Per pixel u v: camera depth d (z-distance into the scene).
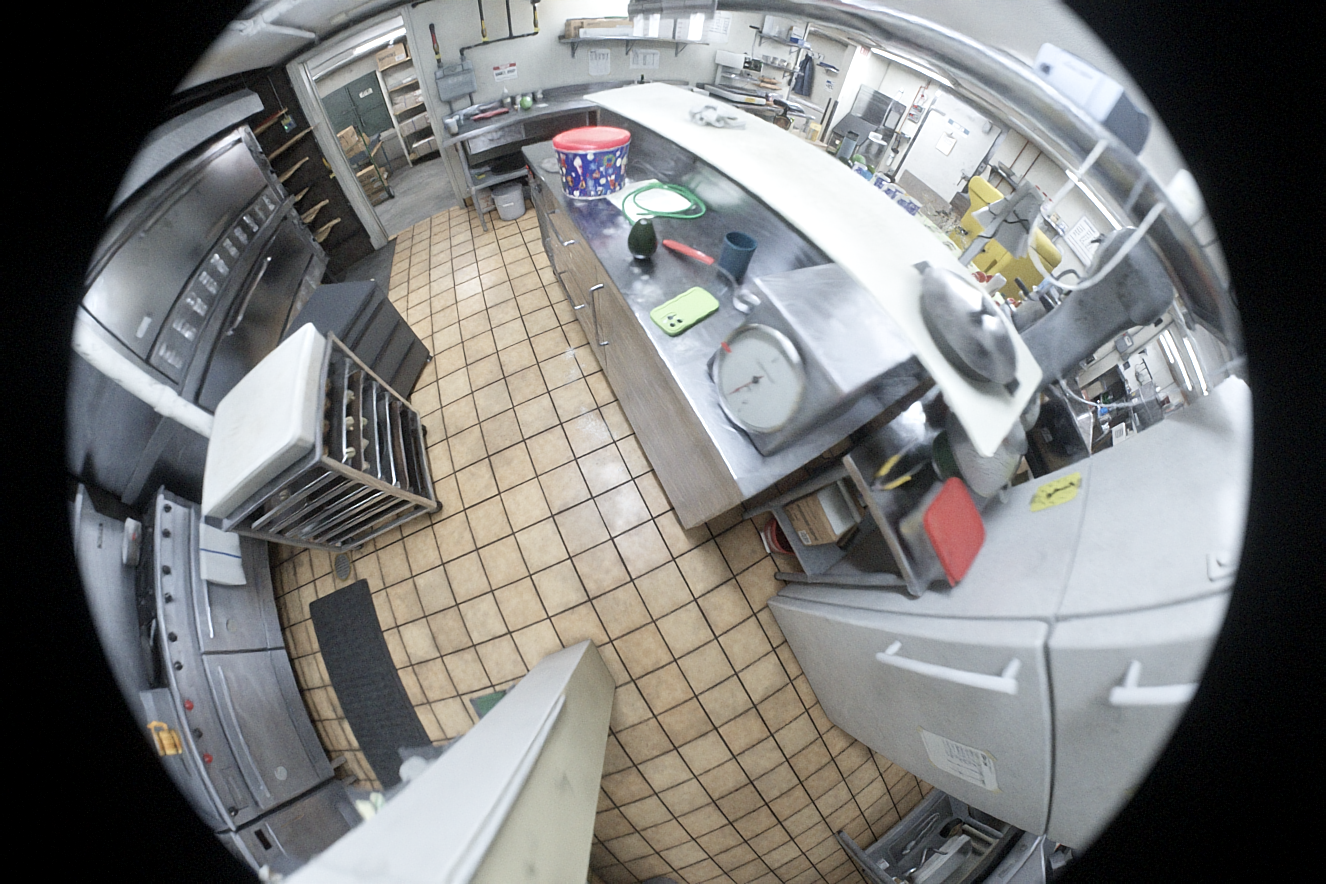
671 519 1.362
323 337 0.662
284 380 0.522
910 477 0.609
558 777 0.344
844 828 0.705
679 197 0.865
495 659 1.058
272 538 0.608
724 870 0.628
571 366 1.617
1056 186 0.990
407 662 0.977
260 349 0.791
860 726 0.722
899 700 0.504
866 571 0.869
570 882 0.147
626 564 1.274
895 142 2.558
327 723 0.695
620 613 1.194
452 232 2.092
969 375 0.408
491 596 1.164
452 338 1.648
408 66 1.612
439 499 1.297
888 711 0.554
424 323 1.686
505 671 1.043
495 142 1.463
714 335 0.635
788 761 0.934
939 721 0.367
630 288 0.672
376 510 0.946
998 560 0.405
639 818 0.791
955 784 0.276
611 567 1.265
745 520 1.381
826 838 0.687
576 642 1.130
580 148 0.660
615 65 1.596
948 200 2.416
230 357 0.580
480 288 1.817
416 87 1.983
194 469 0.439
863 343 0.386
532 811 0.231
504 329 1.689
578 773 0.402
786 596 1.141
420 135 2.708
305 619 0.917
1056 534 0.294
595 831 0.737
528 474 1.386
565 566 1.249
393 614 1.057
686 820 0.793
